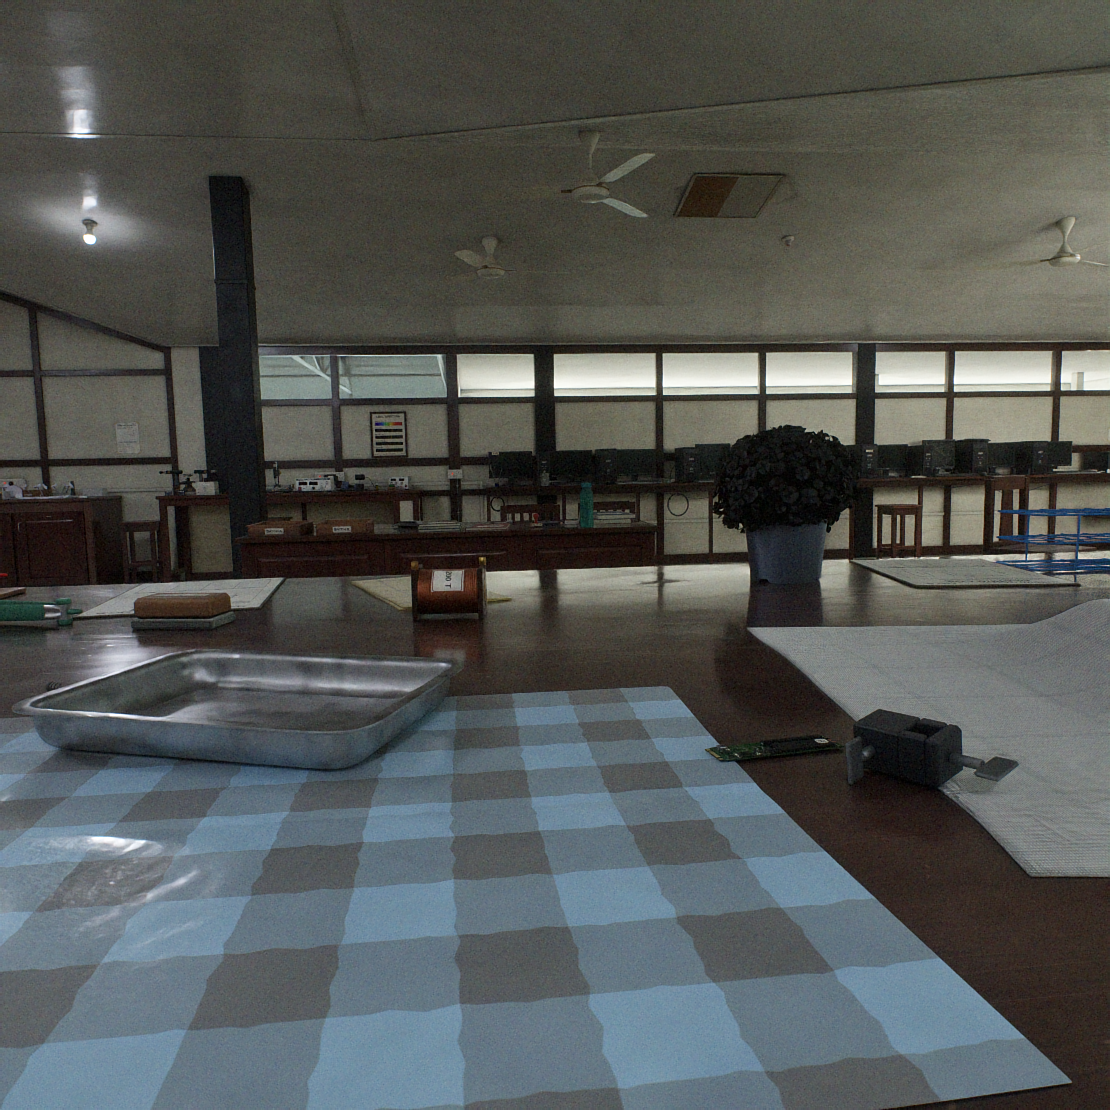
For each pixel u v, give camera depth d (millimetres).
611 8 3173
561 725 549
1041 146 5018
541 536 4234
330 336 8047
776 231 6302
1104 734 510
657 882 341
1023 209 6125
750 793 429
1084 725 527
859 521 9066
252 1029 256
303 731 451
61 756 508
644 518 8832
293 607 1053
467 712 583
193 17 3575
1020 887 333
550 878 346
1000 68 3113
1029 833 377
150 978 283
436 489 8565
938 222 6269
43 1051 248
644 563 4306
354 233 6060
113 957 296
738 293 7433
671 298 7481
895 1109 220
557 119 4224
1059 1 2691
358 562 4146
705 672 684
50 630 930
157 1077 236
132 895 339
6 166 5058
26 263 6306
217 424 8241
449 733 538
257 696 606
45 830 402
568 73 3733
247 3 3477
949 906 320
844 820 398
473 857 366
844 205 5956
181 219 5762
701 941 298
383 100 4368
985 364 11502
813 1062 237
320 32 3718
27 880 353
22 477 8120
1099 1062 236
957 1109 220
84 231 5869
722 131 4509
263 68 4039
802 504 1112
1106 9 2689
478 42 3602
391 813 414
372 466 8450
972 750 487
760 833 383
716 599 1048
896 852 364
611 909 321
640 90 3771
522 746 510
